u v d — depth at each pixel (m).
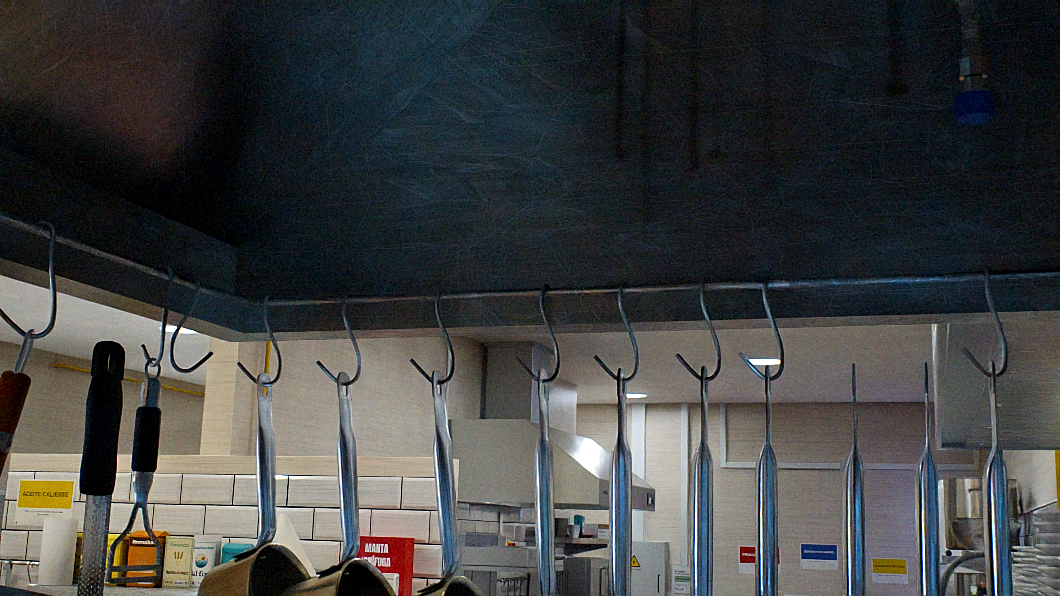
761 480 0.968
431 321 1.107
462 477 5.821
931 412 8.427
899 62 1.061
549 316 1.071
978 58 0.755
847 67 1.075
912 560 8.278
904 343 6.051
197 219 1.160
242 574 1.062
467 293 1.097
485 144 1.176
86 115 0.951
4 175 0.932
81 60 0.897
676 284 1.036
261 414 1.132
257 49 1.005
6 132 0.919
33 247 0.896
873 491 8.448
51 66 0.885
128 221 1.075
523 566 5.668
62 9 0.846
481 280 1.149
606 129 1.138
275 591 1.164
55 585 3.814
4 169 0.932
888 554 8.335
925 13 1.062
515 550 5.695
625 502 1.003
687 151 1.108
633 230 1.109
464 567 5.759
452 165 1.183
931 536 0.918
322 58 1.069
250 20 0.973
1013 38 1.033
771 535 0.958
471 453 5.831
